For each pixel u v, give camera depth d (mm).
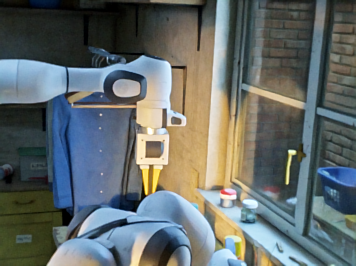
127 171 3038
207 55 2344
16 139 3755
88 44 3773
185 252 867
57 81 1494
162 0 2278
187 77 2567
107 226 893
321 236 4417
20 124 3742
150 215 953
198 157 2464
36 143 3804
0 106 3479
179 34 2652
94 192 3004
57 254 823
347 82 4064
